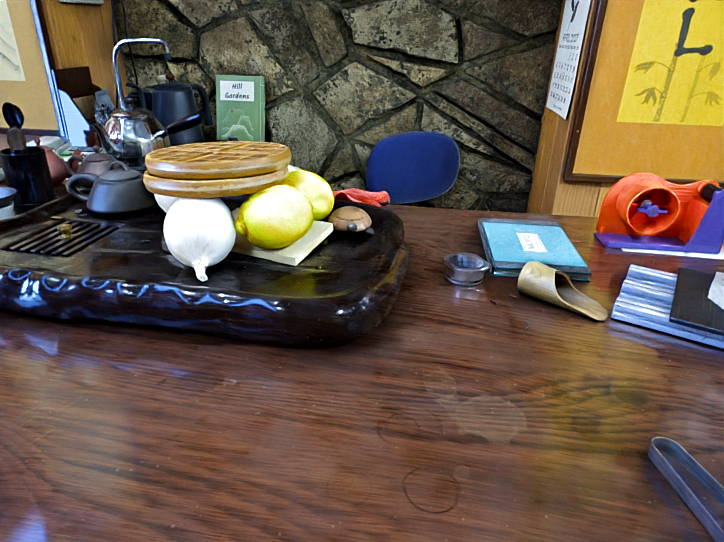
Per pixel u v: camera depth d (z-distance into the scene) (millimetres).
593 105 1184
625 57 1134
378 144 1404
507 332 562
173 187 562
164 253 631
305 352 519
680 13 1085
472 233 838
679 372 501
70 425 417
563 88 1283
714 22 1084
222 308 507
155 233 691
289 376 482
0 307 562
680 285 616
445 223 879
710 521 330
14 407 435
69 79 1330
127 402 444
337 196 874
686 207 809
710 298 585
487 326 572
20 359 497
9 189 814
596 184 1269
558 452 402
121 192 739
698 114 1163
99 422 421
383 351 523
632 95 1164
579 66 1174
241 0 1468
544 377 489
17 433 408
